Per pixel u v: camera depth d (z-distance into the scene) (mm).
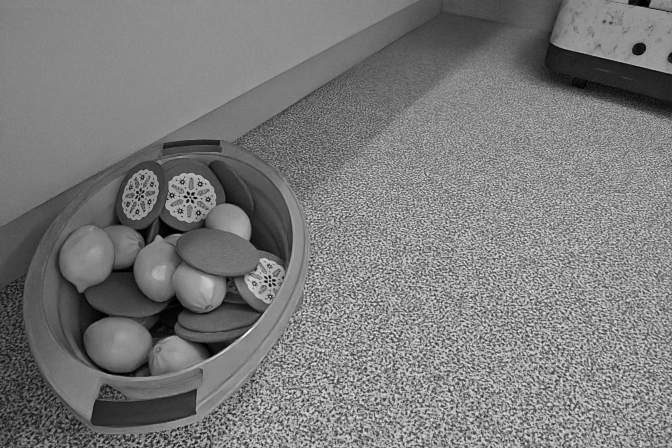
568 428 543
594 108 1194
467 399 569
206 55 856
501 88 1274
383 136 1058
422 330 648
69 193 727
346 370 598
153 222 617
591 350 627
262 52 986
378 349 623
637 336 646
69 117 674
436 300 690
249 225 628
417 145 1030
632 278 732
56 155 678
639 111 1188
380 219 832
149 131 808
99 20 659
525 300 693
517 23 1699
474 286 713
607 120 1145
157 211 611
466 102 1202
